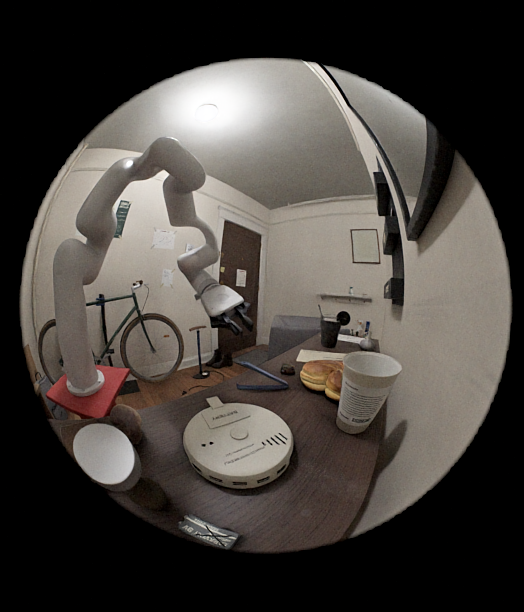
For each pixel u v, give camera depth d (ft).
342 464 0.341
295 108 1.857
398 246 1.284
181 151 0.639
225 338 7.868
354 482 0.229
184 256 1.419
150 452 0.305
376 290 6.301
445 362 0.272
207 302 1.374
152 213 4.168
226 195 6.757
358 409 0.485
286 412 0.738
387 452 0.415
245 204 7.895
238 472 0.276
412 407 0.431
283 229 9.191
